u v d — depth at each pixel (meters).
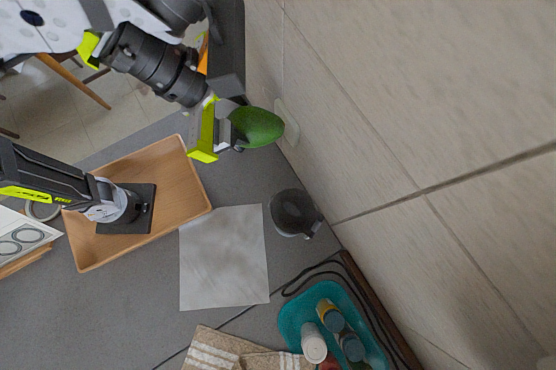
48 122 1.703
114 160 0.660
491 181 0.142
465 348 0.287
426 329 0.373
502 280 0.176
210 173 0.646
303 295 0.551
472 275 0.204
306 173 0.540
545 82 0.098
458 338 0.290
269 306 0.565
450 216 0.190
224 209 0.619
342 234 0.536
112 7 0.165
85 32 0.192
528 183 0.124
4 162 0.294
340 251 0.595
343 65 0.212
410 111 0.170
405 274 0.333
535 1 0.089
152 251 0.600
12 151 0.312
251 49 0.426
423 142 0.175
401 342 0.517
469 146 0.143
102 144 1.656
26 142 1.669
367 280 0.552
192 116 0.277
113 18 0.172
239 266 0.587
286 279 0.579
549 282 0.143
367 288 0.543
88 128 1.687
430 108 0.154
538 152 0.115
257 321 0.558
